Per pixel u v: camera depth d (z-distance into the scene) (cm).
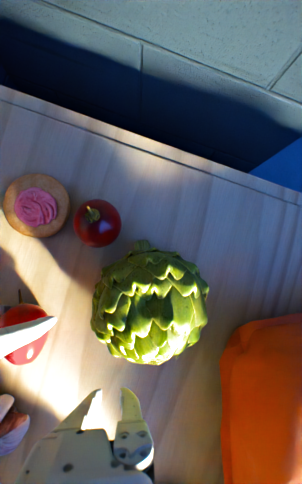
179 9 29.2
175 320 17.5
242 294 29.3
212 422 28.4
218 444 28.3
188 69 37.7
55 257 27.3
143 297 18.6
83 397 27.0
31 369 26.6
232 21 28.7
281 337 21.9
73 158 27.9
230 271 29.3
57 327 27.0
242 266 29.5
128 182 28.4
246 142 52.3
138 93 47.3
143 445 10.9
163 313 17.8
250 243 29.7
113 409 27.3
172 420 27.9
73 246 27.5
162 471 27.6
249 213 29.8
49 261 27.2
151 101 48.5
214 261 29.1
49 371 26.7
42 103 28.2
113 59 40.6
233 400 22.6
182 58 36.1
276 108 40.0
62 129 27.9
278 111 40.5
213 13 28.5
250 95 39.0
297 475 17.9
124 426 12.3
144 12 30.9
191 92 42.5
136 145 29.1
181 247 28.8
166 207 28.8
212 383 28.5
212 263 29.1
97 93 51.6
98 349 27.4
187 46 33.8
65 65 45.9
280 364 19.8
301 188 85.7
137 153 28.7
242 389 21.6
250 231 29.7
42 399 26.6
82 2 32.2
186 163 29.7
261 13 26.9
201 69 37.0
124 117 57.9
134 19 32.3
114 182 28.3
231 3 26.8
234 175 30.2
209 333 28.7
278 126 44.1
